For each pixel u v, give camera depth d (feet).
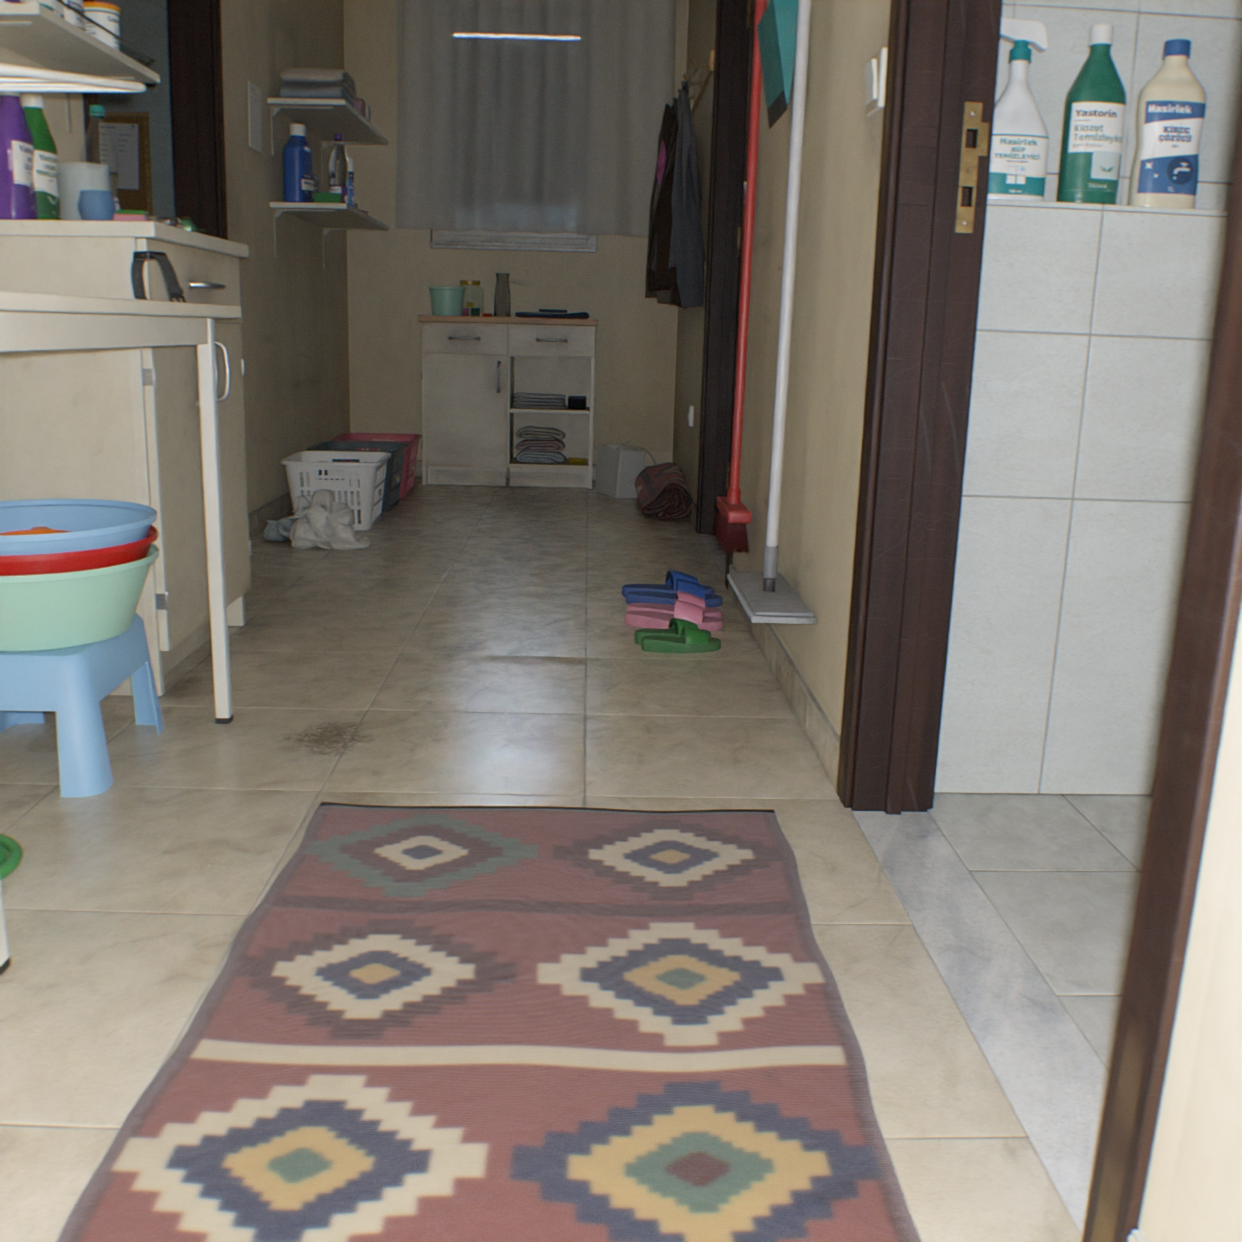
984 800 6.323
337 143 16.694
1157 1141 2.804
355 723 7.281
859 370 6.171
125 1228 3.099
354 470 13.926
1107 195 5.833
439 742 6.992
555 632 9.628
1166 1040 2.743
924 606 5.888
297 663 8.537
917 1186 3.386
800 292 7.943
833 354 6.836
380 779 6.389
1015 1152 3.538
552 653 8.998
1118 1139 2.926
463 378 18.057
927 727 6.037
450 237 18.915
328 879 5.166
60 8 7.398
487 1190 3.314
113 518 6.785
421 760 6.690
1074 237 5.744
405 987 4.347
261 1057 3.880
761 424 9.629
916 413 5.666
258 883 5.153
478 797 6.184
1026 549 6.102
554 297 18.952
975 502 6.039
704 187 14.877
